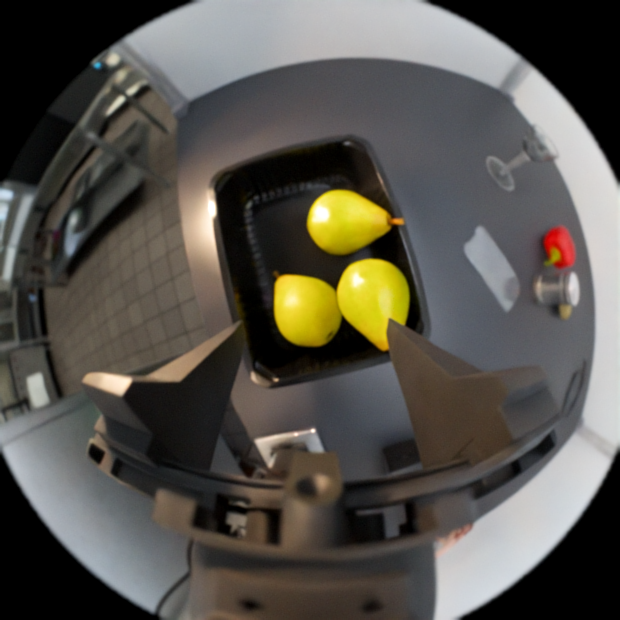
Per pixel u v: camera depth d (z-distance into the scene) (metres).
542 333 0.239
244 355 0.212
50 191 0.328
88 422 0.337
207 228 0.272
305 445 0.272
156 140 1.030
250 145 0.257
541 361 0.242
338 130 0.245
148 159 1.047
